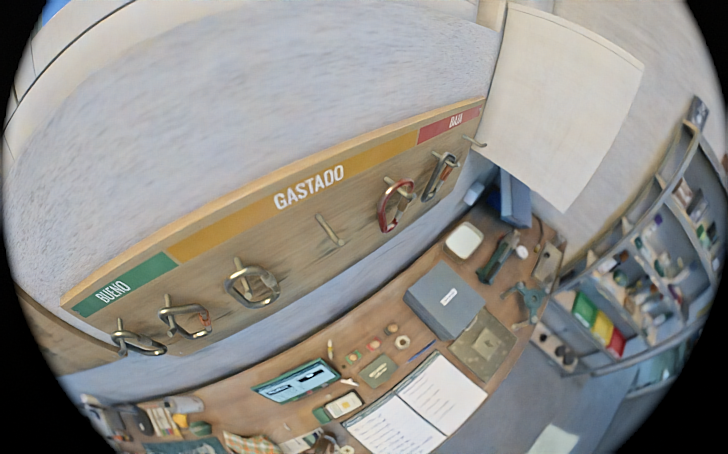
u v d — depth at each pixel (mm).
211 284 195
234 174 168
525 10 242
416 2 232
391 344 600
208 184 154
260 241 216
